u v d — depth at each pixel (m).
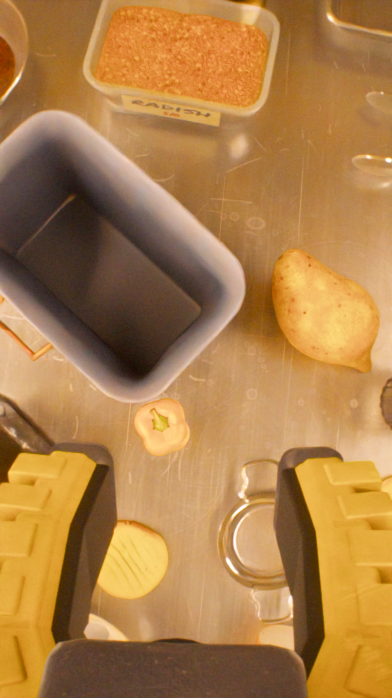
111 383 0.500
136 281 0.638
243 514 0.624
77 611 0.116
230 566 0.613
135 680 0.055
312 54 0.665
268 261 0.647
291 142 0.657
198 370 0.638
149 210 0.520
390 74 0.666
